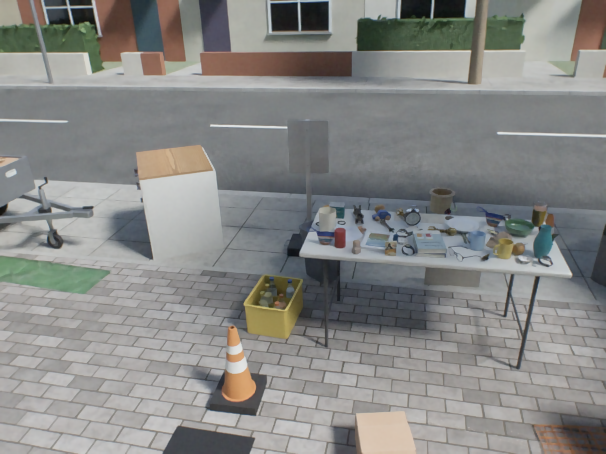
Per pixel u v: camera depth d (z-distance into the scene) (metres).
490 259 2.784
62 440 2.649
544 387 2.891
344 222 3.273
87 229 5.009
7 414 2.825
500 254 2.776
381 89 11.254
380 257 2.840
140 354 3.262
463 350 3.204
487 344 3.248
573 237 4.550
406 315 3.557
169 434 2.667
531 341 3.264
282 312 3.259
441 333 3.366
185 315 3.636
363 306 3.671
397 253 2.877
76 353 3.288
